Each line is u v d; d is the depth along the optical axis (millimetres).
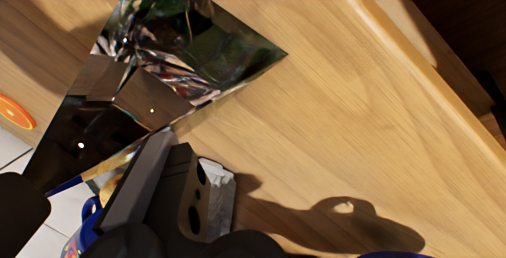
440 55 679
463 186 168
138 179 54
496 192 162
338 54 138
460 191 172
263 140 213
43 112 352
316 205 252
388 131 160
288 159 218
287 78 161
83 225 317
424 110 142
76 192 520
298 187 242
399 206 206
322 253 326
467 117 147
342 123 170
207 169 268
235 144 232
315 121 177
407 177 181
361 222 243
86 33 204
